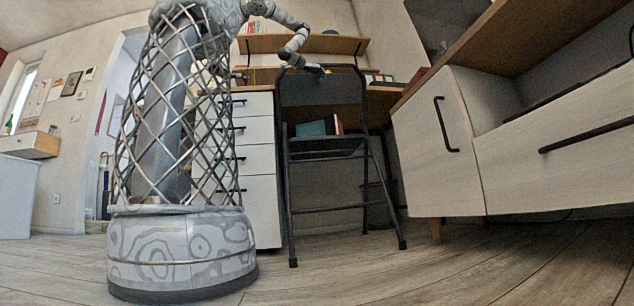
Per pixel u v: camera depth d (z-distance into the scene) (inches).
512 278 9.32
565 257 8.56
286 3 74.18
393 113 29.02
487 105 17.32
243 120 34.01
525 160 10.70
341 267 20.79
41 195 38.20
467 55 16.30
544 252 10.72
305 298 13.47
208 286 12.84
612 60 8.52
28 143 32.66
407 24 45.52
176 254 12.15
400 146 27.65
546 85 15.77
